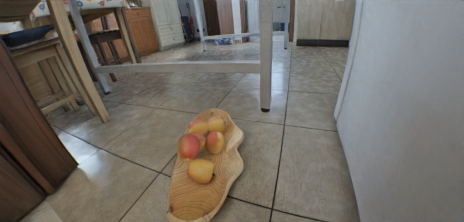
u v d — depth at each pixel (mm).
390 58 216
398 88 194
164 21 3016
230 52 2090
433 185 106
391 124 207
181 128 644
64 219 322
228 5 2661
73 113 906
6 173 281
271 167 431
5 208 277
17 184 302
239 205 348
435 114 117
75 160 471
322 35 1869
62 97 913
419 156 136
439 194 98
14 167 298
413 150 149
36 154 355
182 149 363
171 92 1014
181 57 2162
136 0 2687
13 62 290
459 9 95
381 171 216
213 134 459
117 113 831
